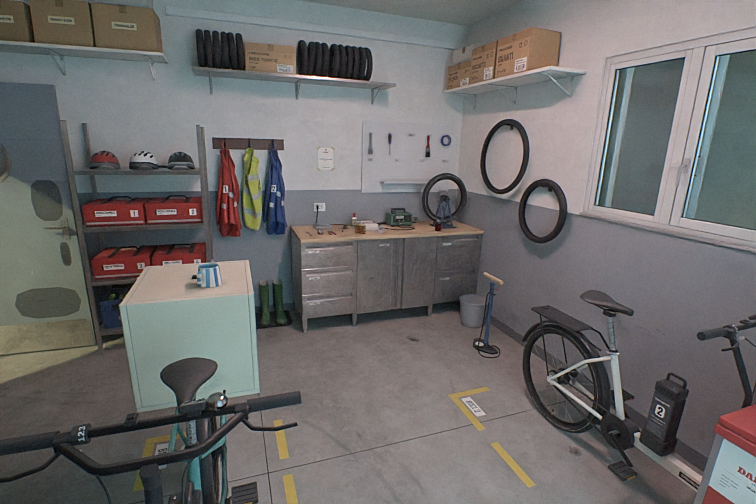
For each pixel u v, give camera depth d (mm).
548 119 3089
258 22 3330
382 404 2677
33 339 3118
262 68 3218
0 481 719
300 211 3910
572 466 2181
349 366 3130
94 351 3208
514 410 2652
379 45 3757
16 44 2622
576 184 2878
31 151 2806
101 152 2993
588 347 2206
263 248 3878
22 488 1910
